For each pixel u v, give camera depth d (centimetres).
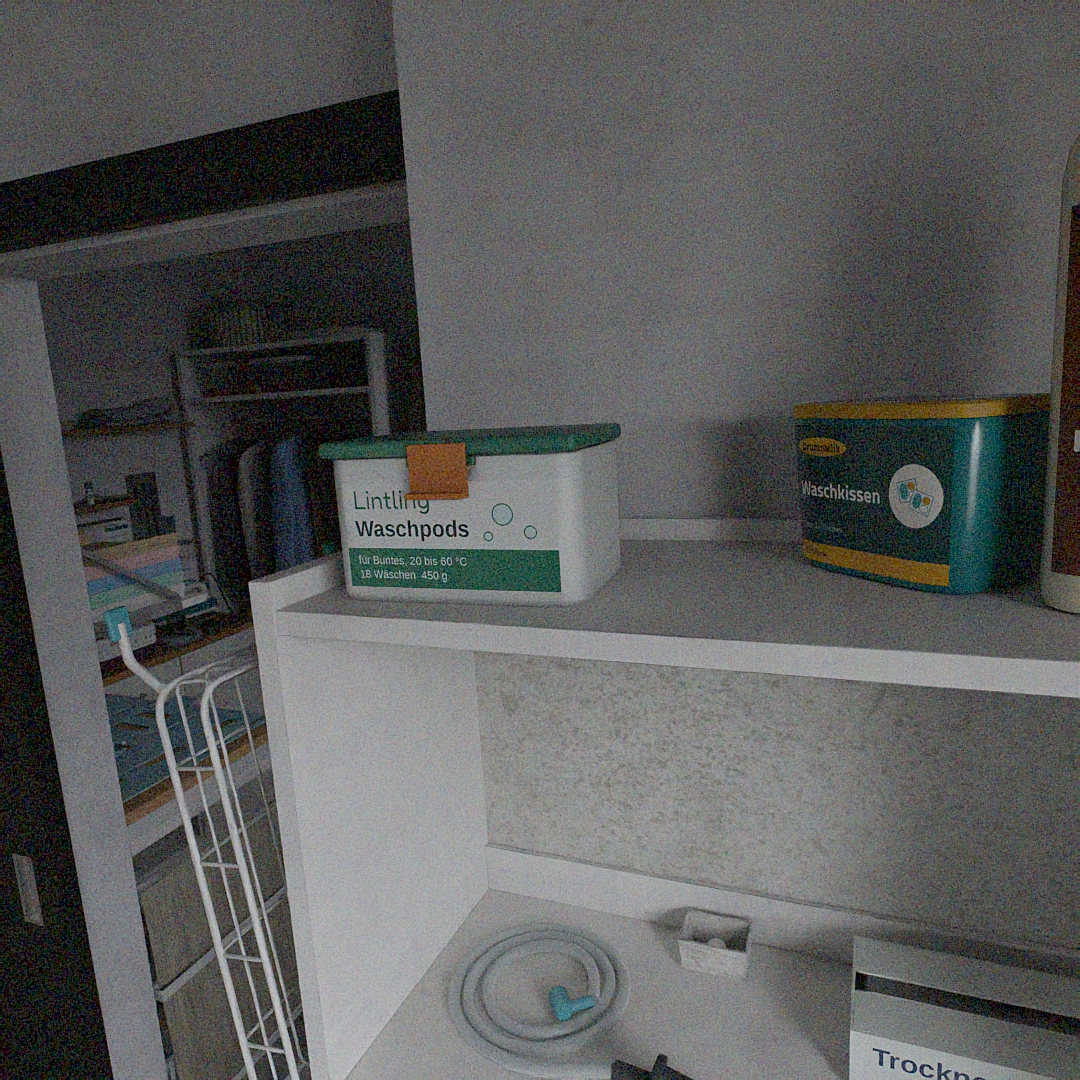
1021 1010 60.7
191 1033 185.7
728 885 74.7
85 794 150.8
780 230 63.3
